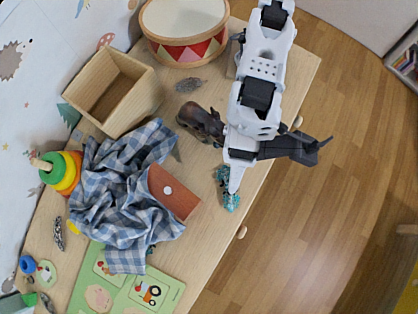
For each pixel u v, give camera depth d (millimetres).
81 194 448
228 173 484
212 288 1092
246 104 259
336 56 1269
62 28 319
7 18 192
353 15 1106
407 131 1207
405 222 1129
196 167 500
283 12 269
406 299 761
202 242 480
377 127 1206
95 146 489
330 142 1190
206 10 440
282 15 268
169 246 479
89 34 397
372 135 1199
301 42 1279
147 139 459
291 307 1075
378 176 1166
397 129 1207
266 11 268
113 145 437
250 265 1108
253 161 328
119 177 452
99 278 458
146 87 420
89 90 454
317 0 1166
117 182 455
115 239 431
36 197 493
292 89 526
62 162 382
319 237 1124
